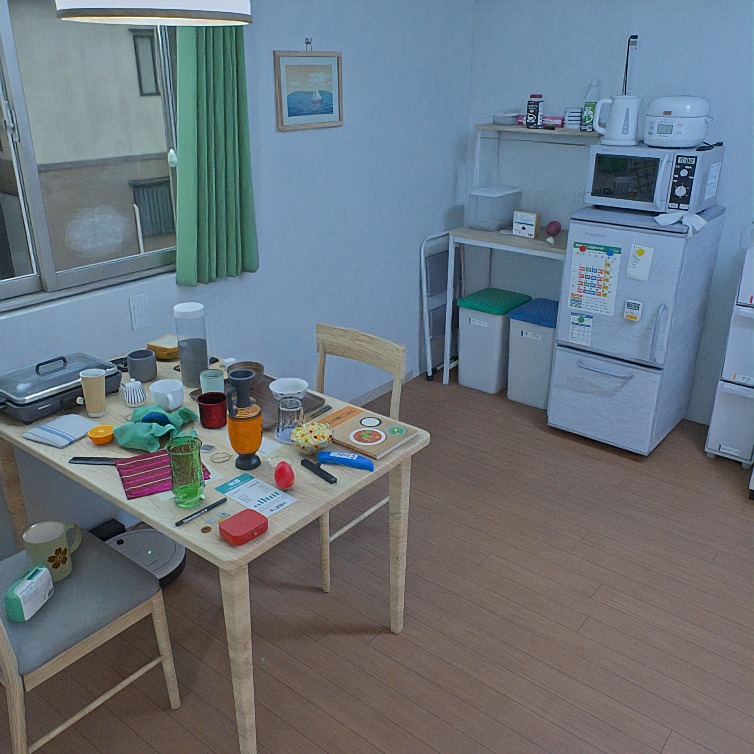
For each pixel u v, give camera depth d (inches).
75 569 75.45
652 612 95.52
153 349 100.96
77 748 76.51
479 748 76.61
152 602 74.80
